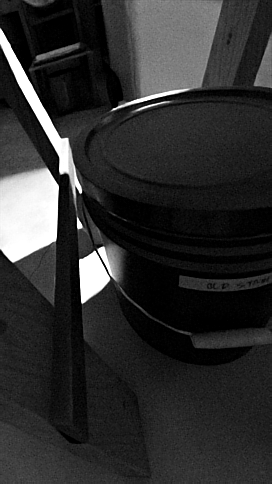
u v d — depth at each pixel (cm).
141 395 38.4
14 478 34.6
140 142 32.8
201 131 30.7
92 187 27.4
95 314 51.0
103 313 50.7
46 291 58.7
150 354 42.6
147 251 27.2
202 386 37.2
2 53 41.9
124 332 46.7
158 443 33.6
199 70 88.2
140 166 28.3
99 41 213.1
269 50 85.2
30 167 113.3
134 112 41.5
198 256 22.8
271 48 84.8
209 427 33.4
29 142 138.3
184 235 22.2
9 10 208.2
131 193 23.5
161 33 81.8
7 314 18.1
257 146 25.3
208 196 20.4
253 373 36.7
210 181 23.1
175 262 25.2
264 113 30.1
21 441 37.8
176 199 21.2
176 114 36.5
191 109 36.5
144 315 37.8
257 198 18.8
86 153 33.3
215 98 37.3
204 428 33.5
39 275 63.1
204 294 27.3
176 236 22.5
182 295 28.8
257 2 35.3
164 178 25.4
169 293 29.8
